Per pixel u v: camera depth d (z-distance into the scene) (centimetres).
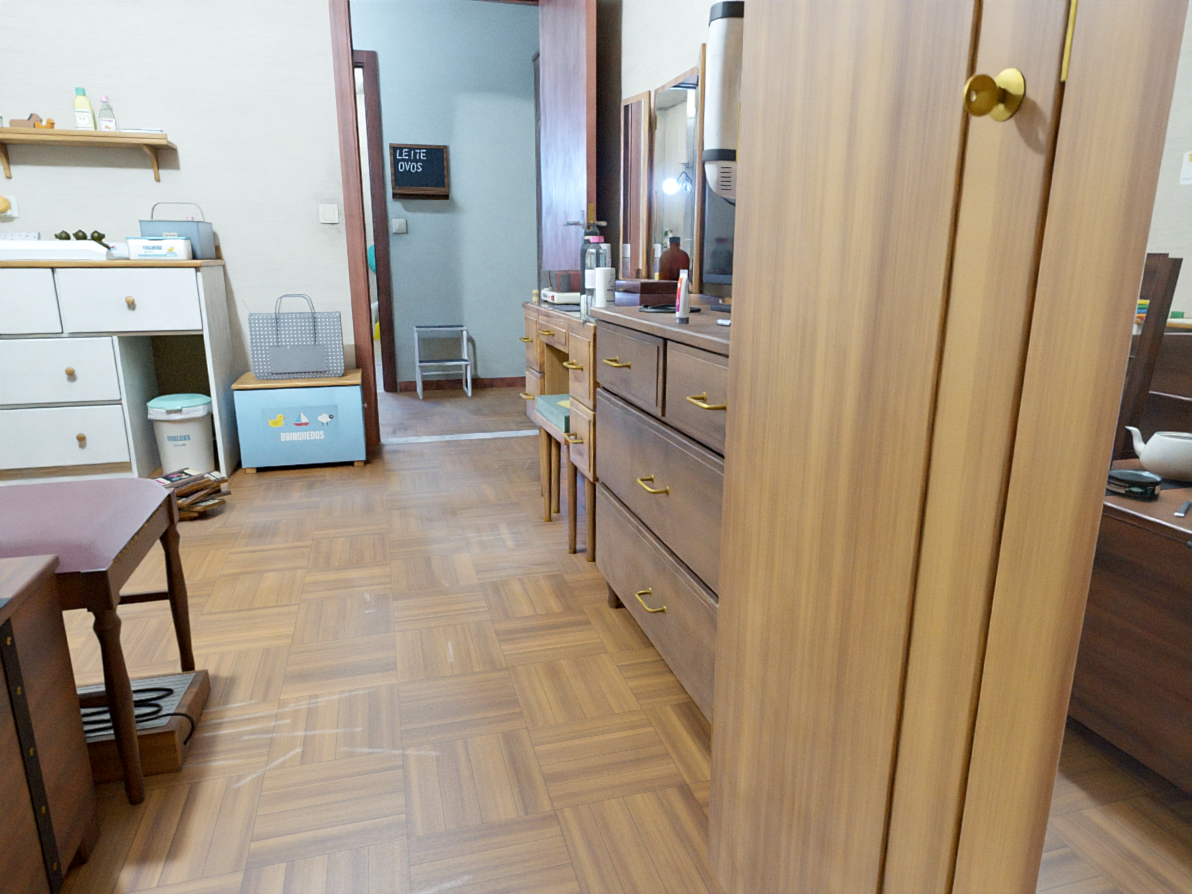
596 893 112.7
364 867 117.4
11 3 299.3
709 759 142.6
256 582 219.1
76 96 305.0
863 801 67.0
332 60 333.5
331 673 171.6
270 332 326.3
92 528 126.0
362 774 138.3
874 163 59.8
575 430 216.9
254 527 263.1
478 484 312.7
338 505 286.3
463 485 311.3
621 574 178.4
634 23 274.0
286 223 343.8
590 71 279.6
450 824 126.2
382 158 486.5
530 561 234.4
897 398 59.0
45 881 103.4
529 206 518.0
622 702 160.7
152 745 136.6
